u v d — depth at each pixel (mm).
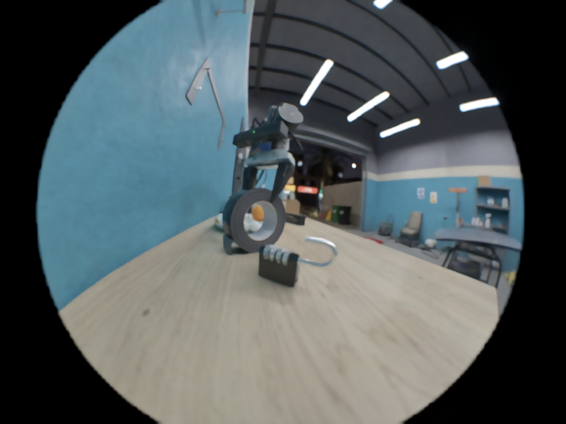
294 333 86
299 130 3751
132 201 146
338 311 111
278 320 101
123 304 53
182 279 136
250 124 3674
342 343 70
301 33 1179
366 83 2369
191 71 183
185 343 54
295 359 59
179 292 111
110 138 68
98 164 60
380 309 101
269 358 60
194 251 229
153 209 213
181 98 209
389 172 4198
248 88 3288
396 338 56
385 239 3556
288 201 1020
